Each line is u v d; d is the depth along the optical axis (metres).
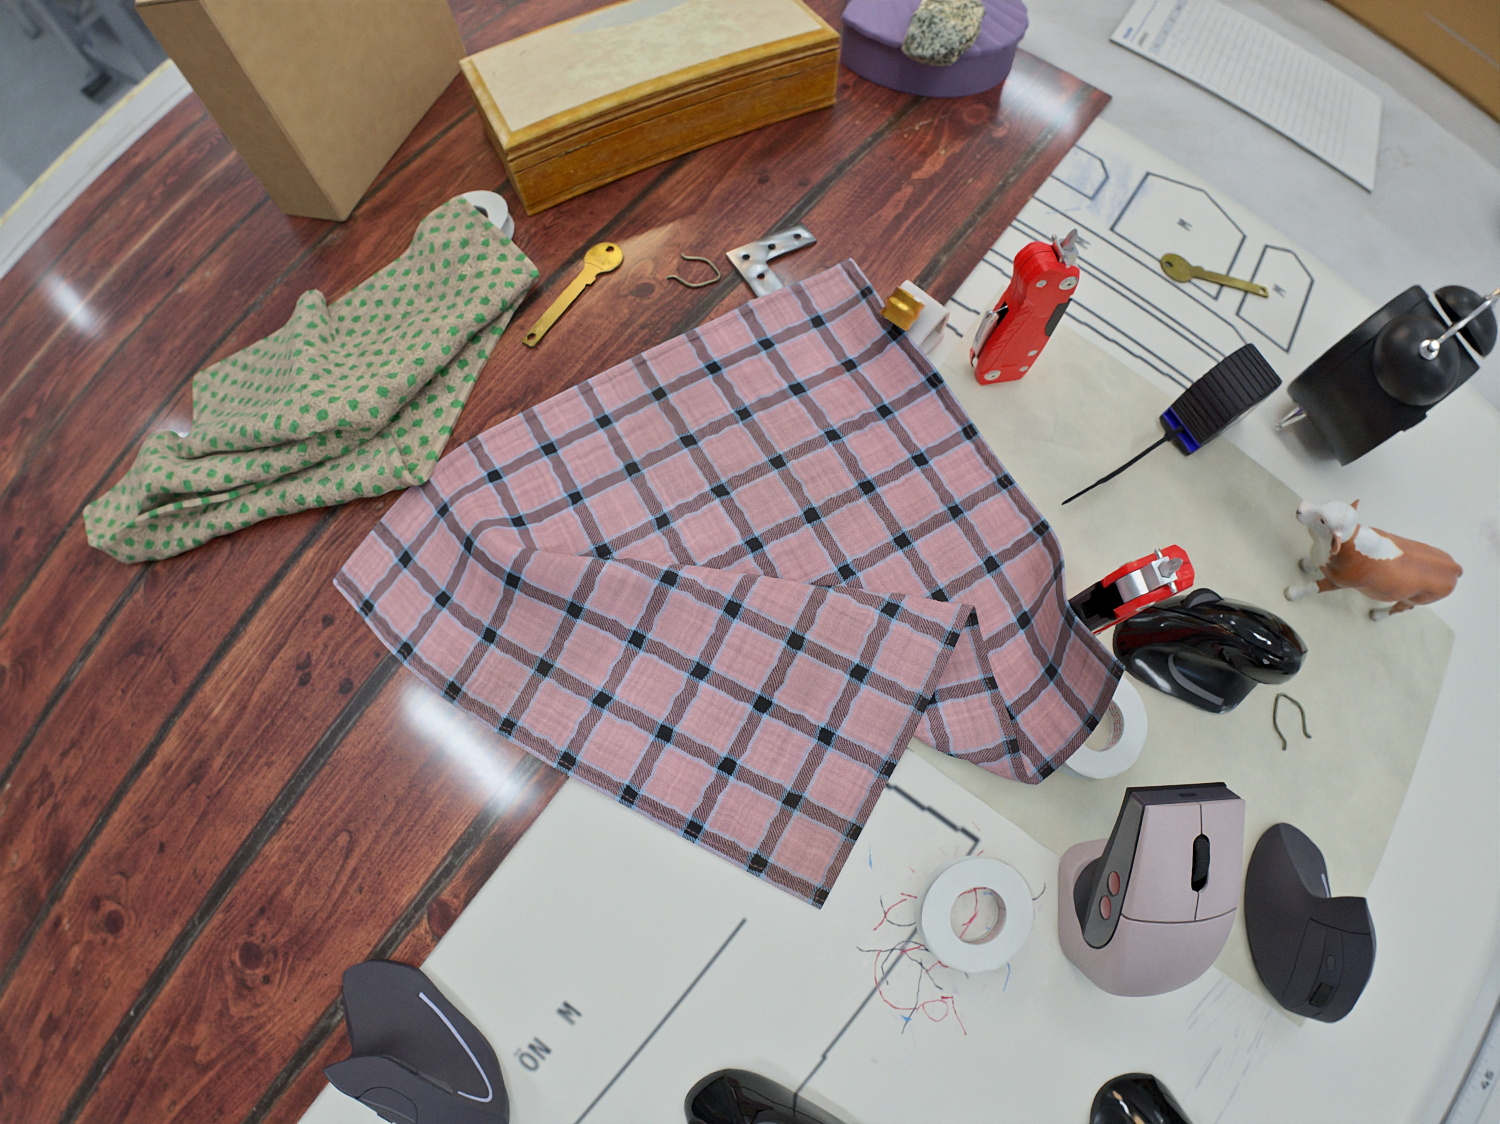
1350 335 0.333
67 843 0.347
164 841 0.350
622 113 0.432
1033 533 0.395
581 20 0.451
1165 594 0.278
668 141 0.472
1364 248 0.479
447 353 0.418
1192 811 0.273
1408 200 0.502
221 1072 0.310
